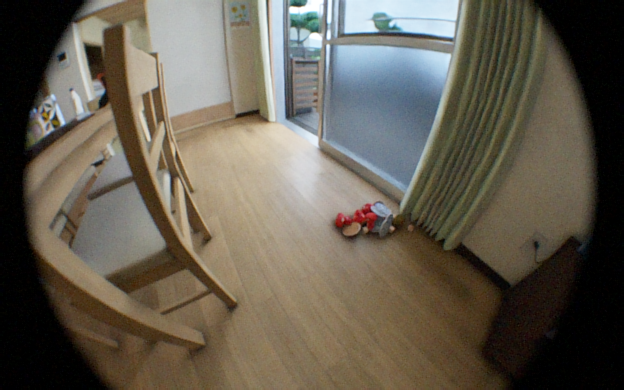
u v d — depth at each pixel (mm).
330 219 1017
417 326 534
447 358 400
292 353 486
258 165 1462
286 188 1232
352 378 409
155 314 308
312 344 515
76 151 212
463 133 568
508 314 397
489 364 313
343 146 1456
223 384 364
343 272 760
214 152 1657
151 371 318
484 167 538
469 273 681
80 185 499
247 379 394
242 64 2163
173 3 1204
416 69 737
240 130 2116
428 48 626
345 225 974
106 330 360
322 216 1035
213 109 2310
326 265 789
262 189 1218
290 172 1386
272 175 1351
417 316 568
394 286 690
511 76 344
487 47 349
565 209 282
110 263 258
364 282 717
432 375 364
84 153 243
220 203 1094
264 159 1540
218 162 1502
